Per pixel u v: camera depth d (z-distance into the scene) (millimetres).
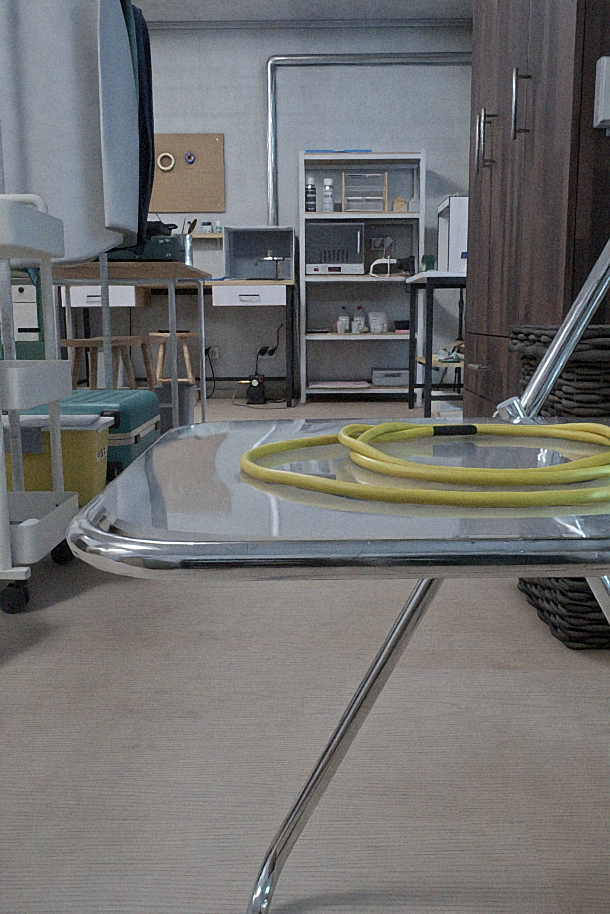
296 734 1054
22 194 1674
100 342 2991
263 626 1424
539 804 900
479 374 2704
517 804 900
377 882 777
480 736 1047
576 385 1243
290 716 1102
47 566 1776
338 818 877
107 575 1711
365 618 1459
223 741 1038
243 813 887
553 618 1371
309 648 1328
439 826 862
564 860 807
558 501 338
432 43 5089
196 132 5192
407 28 5076
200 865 803
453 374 5430
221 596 1578
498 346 2417
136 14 2121
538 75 1969
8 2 1765
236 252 5202
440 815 881
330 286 5343
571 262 1765
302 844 834
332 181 4996
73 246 1830
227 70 5128
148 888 771
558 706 1126
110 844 836
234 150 5208
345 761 990
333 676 1224
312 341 5404
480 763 983
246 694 1167
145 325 5398
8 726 1079
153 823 870
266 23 5069
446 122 5165
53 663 1276
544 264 1923
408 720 1089
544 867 797
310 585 1640
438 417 4114
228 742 1035
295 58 5040
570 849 824
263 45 5101
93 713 1113
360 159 5018
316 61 5049
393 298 5351
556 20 1820
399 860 809
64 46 1767
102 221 1862
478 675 1225
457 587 1623
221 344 5414
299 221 5276
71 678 1222
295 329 5392
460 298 5076
